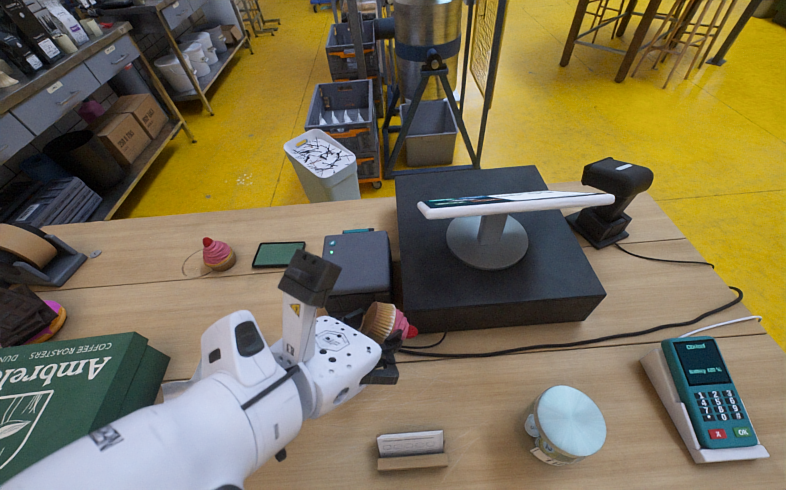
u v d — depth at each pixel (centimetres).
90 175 197.9
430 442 43.7
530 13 457.1
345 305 57.6
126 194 206.1
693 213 192.6
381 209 80.3
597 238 67.7
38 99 157.6
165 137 247.7
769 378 49.9
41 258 67.6
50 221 169.7
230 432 22.5
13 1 153.3
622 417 47.7
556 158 235.7
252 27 455.1
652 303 59.3
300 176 176.6
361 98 226.6
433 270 55.0
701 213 192.2
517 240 57.1
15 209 176.9
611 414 48.1
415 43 179.1
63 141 198.6
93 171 197.3
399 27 179.4
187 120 310.9
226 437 22.3
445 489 43.5
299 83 350.6
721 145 233.5
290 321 28.7
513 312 52.9
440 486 43.8
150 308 65.5
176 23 266.9
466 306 50.3
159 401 53.4
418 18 169.3
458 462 45.4
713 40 297.0
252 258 72.5
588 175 64.4
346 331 38.0
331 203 83.0
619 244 69.0
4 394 45.3
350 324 44.5
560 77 320.6
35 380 46.4
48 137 222.4
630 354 53.6
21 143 148.9
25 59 156.7
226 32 372.6
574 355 54.0
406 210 65.0
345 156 166.9
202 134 291.4
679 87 292.5
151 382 53.2
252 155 263.7
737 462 43.4
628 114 268.4
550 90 304.3
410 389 52.2
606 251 67.6
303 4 569.1
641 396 49.4
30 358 48.7
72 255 73.8
